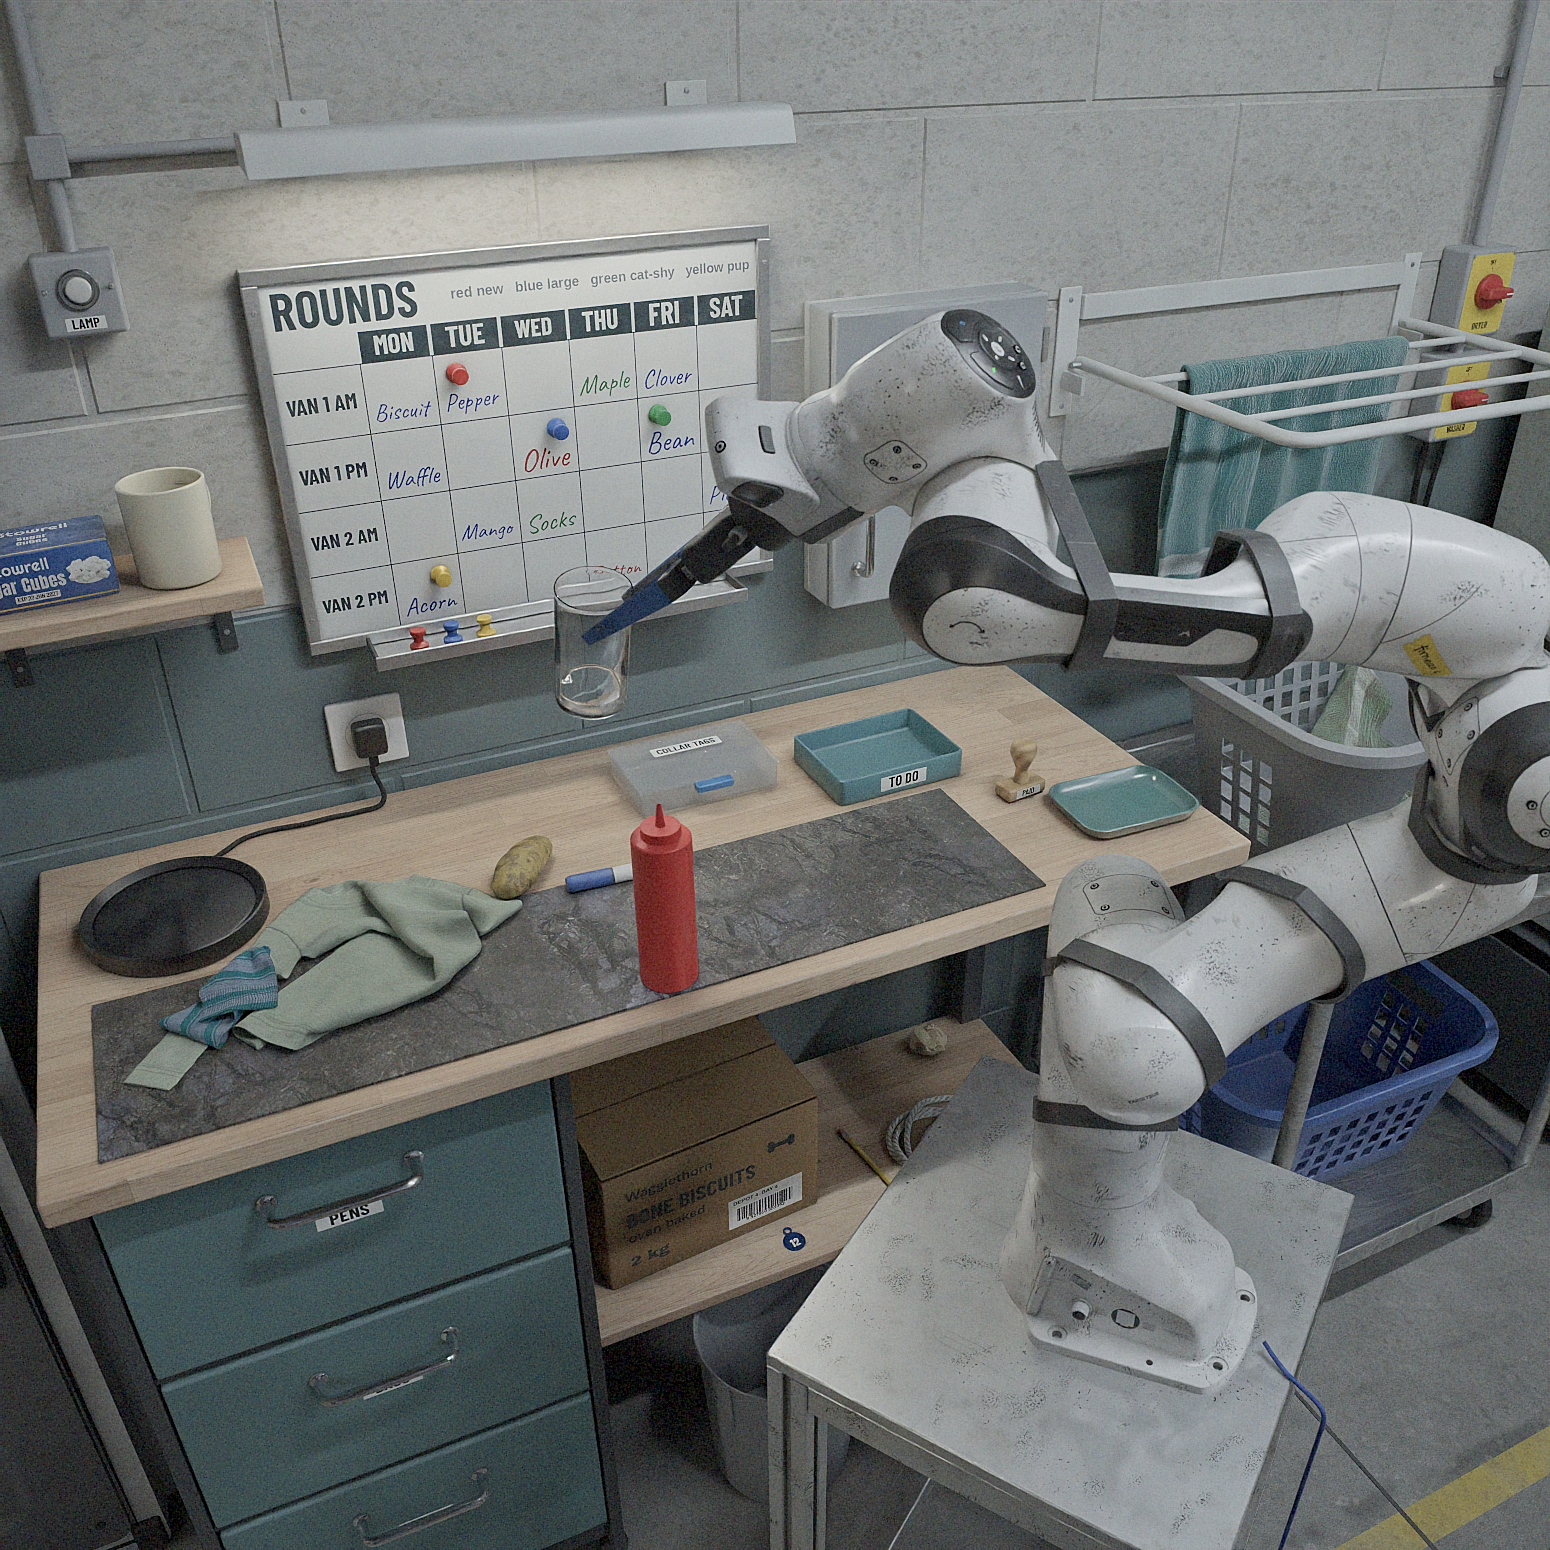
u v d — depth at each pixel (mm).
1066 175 1604
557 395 1457
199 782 1503
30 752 1410
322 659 1498
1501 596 839
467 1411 1427
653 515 1569
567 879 1408
